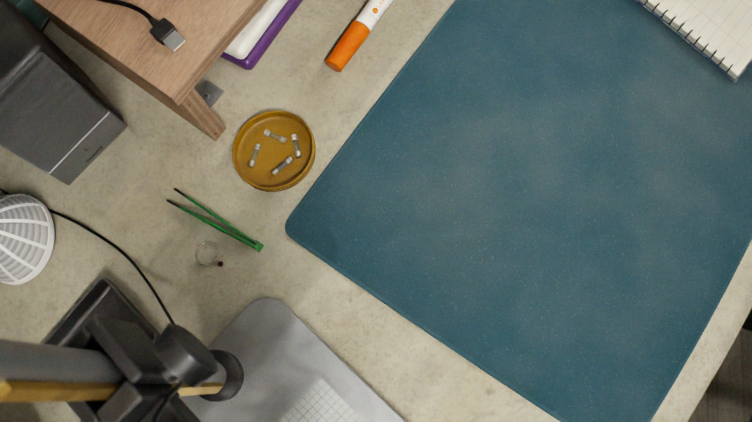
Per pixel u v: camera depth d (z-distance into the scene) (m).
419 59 0.533
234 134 0.531
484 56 0.529
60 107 0.447
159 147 0.534
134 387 0.278
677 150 0.495
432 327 0.476
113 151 0.537
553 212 0.491
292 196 0.513
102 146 0.526
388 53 0.539
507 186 0.499
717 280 0.466
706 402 1.130
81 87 0.453
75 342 0.283
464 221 0.495
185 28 0.441
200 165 0.526
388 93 0.527
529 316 0.472
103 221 0.521
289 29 0.553
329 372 0.463
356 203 0.505
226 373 0.453
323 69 0.540
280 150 0.522
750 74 0.507
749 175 0.485
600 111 0.509
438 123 0.517
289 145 0.523
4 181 0.540
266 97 0.537
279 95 0.537
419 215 0.499
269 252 0.503
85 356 0.263
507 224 0.492
